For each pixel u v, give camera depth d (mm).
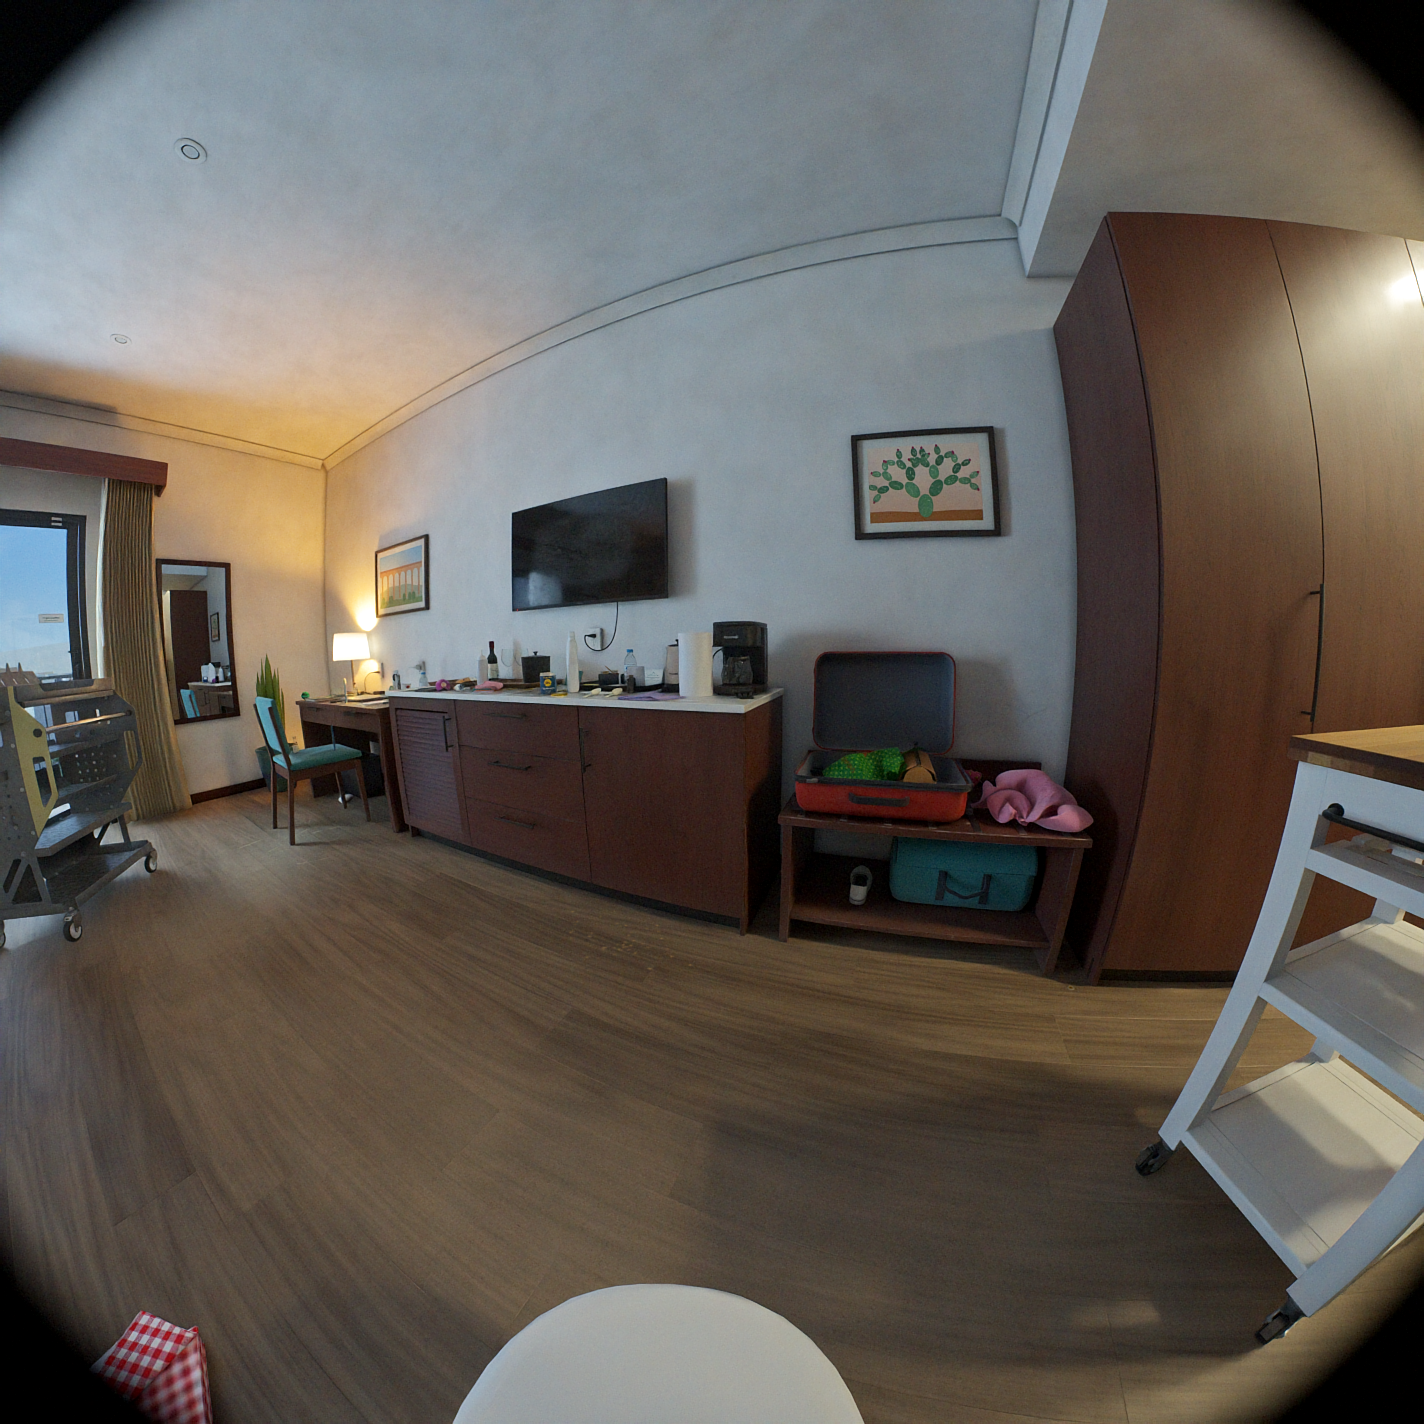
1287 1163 319
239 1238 359
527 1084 850
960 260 1327
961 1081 818
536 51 649
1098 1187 498
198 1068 647
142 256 815
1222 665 815
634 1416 157
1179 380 751
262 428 2338
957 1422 225
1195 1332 223
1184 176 636
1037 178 910
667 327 1840
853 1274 455
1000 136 852
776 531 1794
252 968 1038
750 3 560
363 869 1802
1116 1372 221
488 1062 898
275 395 2028
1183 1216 388
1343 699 674
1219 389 711
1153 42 350
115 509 1651
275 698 2809
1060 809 1086
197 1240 323
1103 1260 375
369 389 2254
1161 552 855
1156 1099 629
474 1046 942
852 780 1271
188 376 1573
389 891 1645
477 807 1897
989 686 1560
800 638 1816
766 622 1861
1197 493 787
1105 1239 406
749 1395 174
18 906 755
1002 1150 629
